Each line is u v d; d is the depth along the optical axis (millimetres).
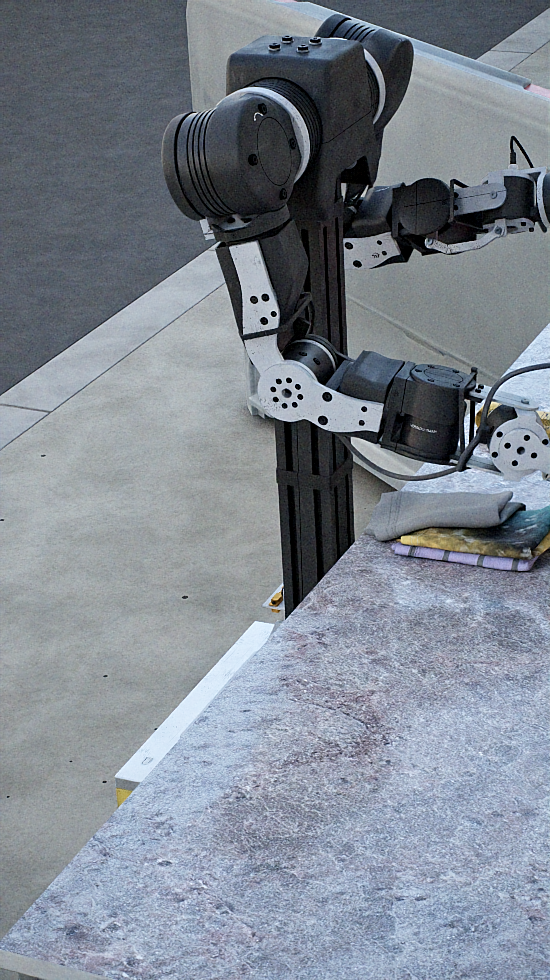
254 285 1989
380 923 1541
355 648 1897
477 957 1501
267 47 2077
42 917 1568
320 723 1788
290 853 1624
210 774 1727
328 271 2152
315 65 2026
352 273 3675
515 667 1854
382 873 1595
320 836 1642
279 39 2103
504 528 2056
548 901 1555
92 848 1643
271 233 1981
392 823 1653
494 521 2044
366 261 2347
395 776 1711
